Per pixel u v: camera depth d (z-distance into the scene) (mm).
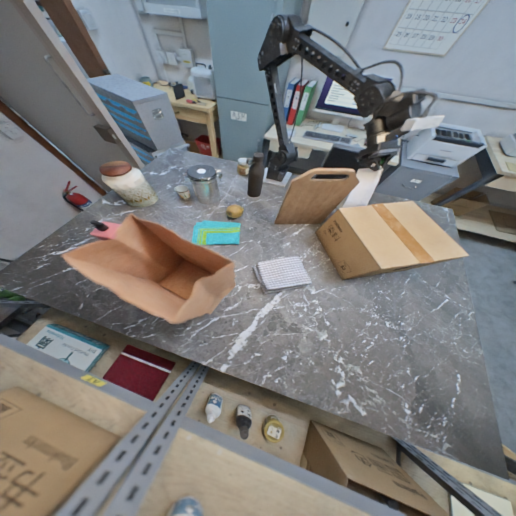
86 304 566
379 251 491
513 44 1023
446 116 1392
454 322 580
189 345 516
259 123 1558
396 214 570
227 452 351
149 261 460
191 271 636
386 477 507
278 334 541
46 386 394
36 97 919
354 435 677
